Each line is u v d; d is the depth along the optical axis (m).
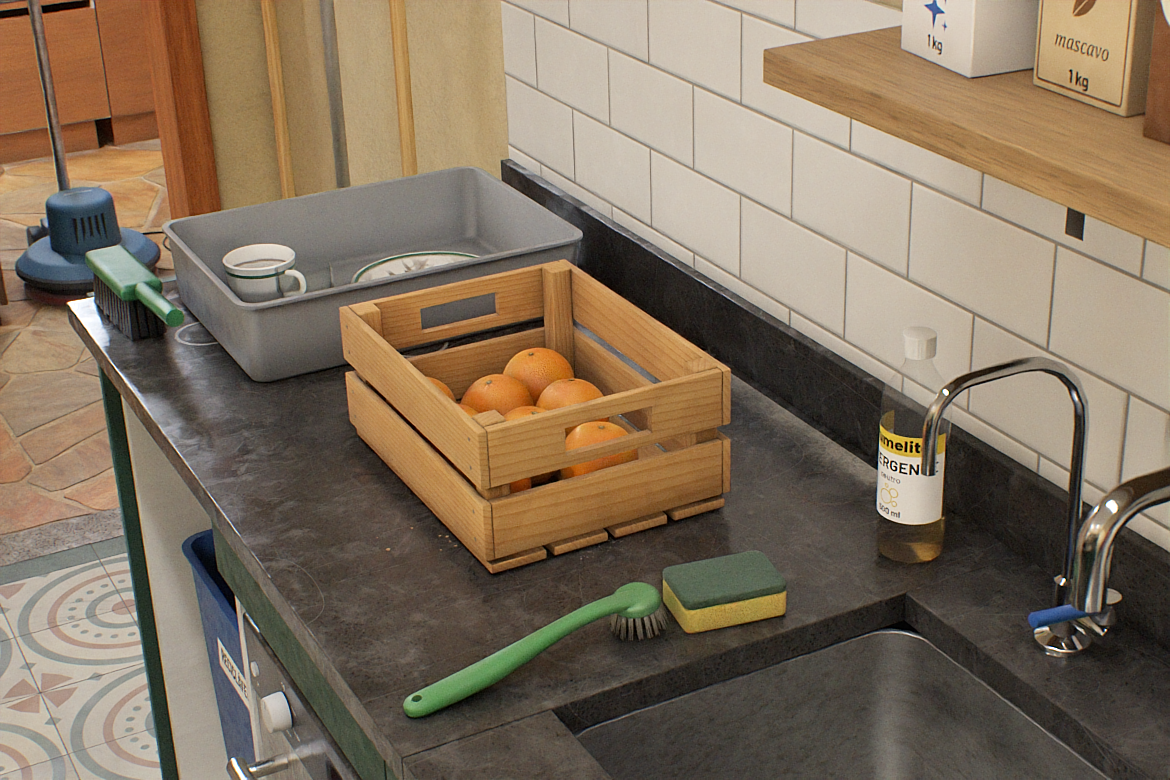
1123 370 1.514
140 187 5.584
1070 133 1.233
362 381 1.882
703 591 1.570
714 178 2.041
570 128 2.339
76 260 4.712
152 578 2.488
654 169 2.162
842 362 1.877
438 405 1.672
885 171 1.749
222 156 3.424
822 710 1.625
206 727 2.616
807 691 1.607
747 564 1.609
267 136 3.451
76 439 4.009
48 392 4.237
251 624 1.992
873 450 1.850
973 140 1.250
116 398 2.389
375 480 1.844
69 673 3.172
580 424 1.824
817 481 1.813
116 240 4.796
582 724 1.497
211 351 2.153
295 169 3.450
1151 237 1.119
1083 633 1.499
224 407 2.012
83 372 4.337
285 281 2.235
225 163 3.431
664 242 2.180
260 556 1.712
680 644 1.554
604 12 2.186
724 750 1.585
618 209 2.269
